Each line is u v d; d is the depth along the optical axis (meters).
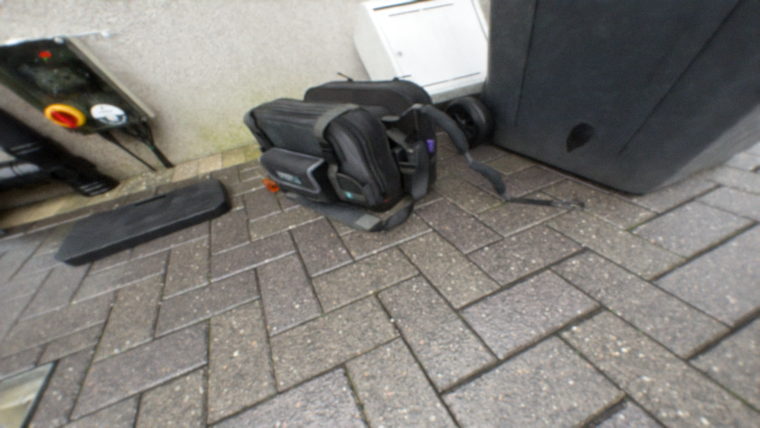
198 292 0.530
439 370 0.354
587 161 0.581
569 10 0.441
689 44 0.349
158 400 0.377
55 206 0.966
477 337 0.384
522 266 0.469
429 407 0.324
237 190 0.858
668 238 0.471
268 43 0.953
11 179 0.849
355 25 0.955
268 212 0.728
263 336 0.432
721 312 0.362
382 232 0.593
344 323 0.429
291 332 0.430
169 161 1.086
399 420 0.318
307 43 0.999
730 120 0.377
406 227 0.594
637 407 0.296
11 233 0.849
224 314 0.478
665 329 0.355
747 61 0.321
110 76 0.809
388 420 0.320
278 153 0.600
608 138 0.514
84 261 0.652
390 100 0.554
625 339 0.352
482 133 0.742
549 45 0.501
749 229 0.463
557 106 0.562
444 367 0.356
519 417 0.304
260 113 0.559
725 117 0.374
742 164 0.601
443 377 0.347
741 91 0.343
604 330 0.365
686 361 0.326
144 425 0.354
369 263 0.526
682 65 0.366
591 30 0.432
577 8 0.430
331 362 0.383
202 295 0.523
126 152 1.028
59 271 0.650
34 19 0.712
